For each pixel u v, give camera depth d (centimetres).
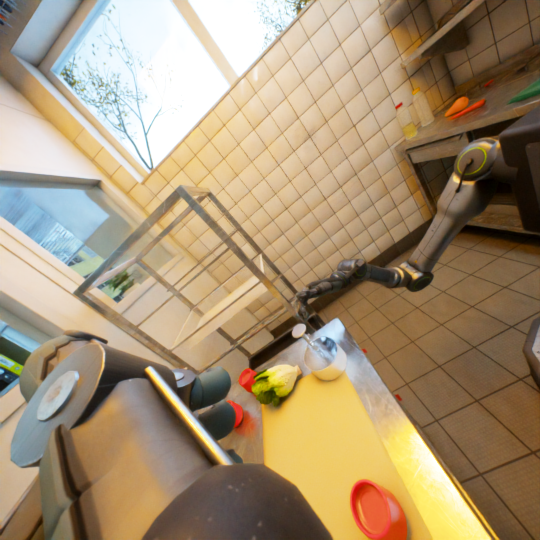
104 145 148.5
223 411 10.3
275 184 162.8
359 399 46.0
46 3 120.1
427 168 165.2
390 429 38.6
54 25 130.3
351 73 139.1
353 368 52.4
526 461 73.5
